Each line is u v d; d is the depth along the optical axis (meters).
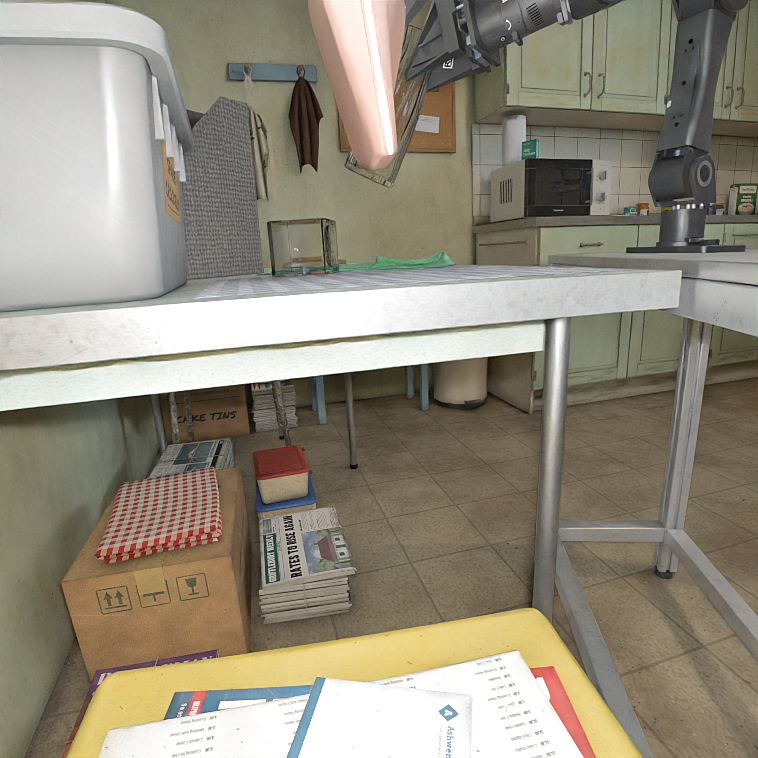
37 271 0.347
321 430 2.203
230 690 0.337
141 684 0.361
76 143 0.330
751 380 2.624
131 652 0.863
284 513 1.313
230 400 2.137
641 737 0.611
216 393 2.112
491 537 1.317
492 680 0.327
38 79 0.312
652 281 0.422
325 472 1.771
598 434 1.990
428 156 2.428
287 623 1.039
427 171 2.446
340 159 2.320
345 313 0.355
